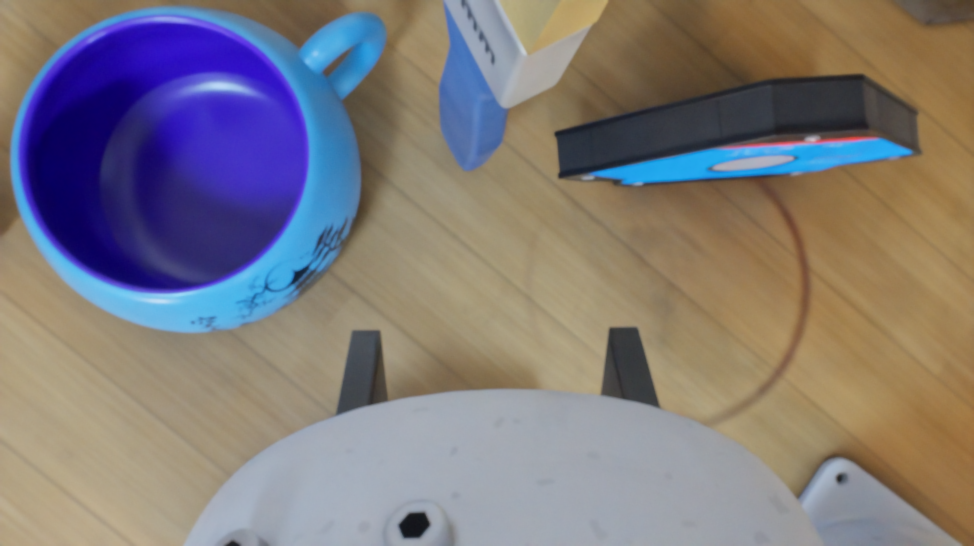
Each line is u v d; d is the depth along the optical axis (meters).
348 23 0.244
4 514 0.280
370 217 0.296
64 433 0.283
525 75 0.142
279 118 0.288
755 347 0.308
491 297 0.299
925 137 0.317
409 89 0.299
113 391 0.285
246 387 0.289
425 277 0.297
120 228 0.280
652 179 0.287
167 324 0.241
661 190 0.307
